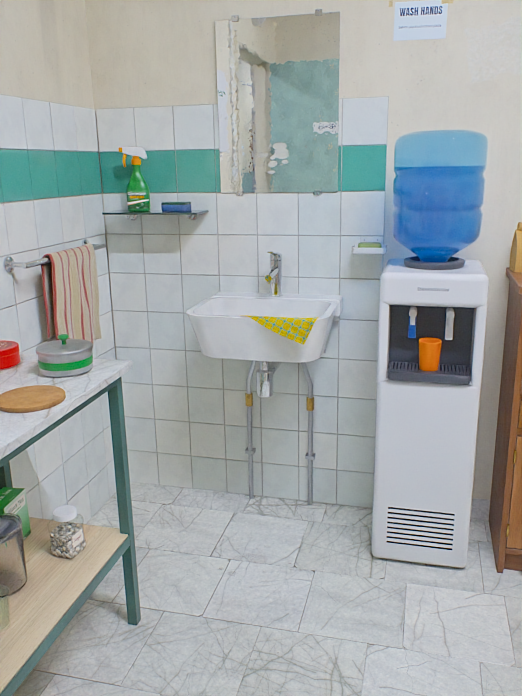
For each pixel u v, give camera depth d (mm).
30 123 1975
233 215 2327
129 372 2609
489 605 1950
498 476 2183
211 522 2432
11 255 1916
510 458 1989
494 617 1899
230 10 2151
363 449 2449
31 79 1985
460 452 1995
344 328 2339
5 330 1907
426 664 1726
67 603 1527
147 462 2704
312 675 1696
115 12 2246
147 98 2299
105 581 2097
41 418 1325
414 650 1776
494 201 2110
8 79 1878
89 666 1741
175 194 2359
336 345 2364
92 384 1528
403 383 1983
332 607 1954
